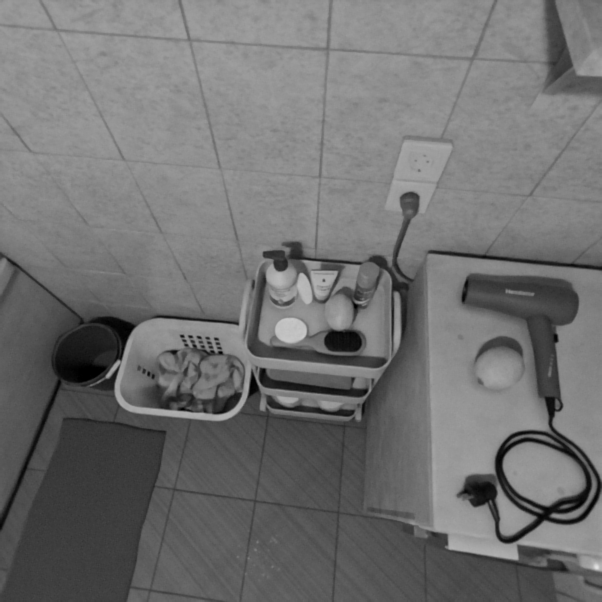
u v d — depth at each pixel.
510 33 0.517
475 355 0.786
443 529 0.651
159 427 1.546
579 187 0.728
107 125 0.737
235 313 1.446
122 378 1.387
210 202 0.900
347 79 0.599
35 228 1.094
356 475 1.462
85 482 1.454
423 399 0.796
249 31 0.554
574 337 0.802
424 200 0.778
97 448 1.507
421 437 0.780
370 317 1.013
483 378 0.719
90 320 1.715
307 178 0.796
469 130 0.650
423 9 0.504
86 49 0.608
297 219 0.916
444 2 0.495
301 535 1.376
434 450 0.706
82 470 1.472
